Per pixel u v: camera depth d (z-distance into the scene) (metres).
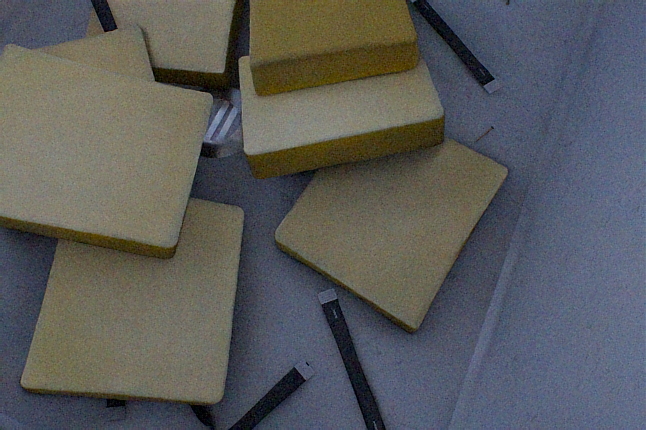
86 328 0.341
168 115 0.379
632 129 0.293
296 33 0.401
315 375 0.382
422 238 0.386
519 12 0.478
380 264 0.381
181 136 0.376
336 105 0.385
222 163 0.435
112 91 0.374
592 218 0.296
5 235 0.417
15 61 0.363
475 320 0.393
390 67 0.394
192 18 0.449
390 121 0.367
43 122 0.354
